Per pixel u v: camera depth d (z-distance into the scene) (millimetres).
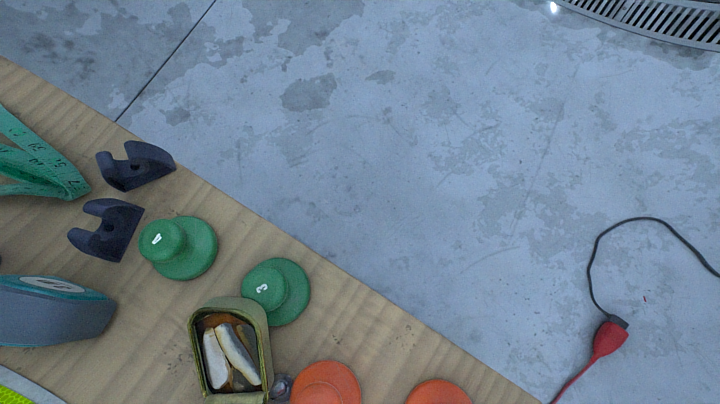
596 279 1181
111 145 408
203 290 370
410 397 329
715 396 1109
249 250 377
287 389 344
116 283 376
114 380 356
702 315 1150
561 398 1113
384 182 1280
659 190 1232
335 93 1361
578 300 1169
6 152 380
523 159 1275
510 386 340
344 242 1241
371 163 1297
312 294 365
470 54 1370
